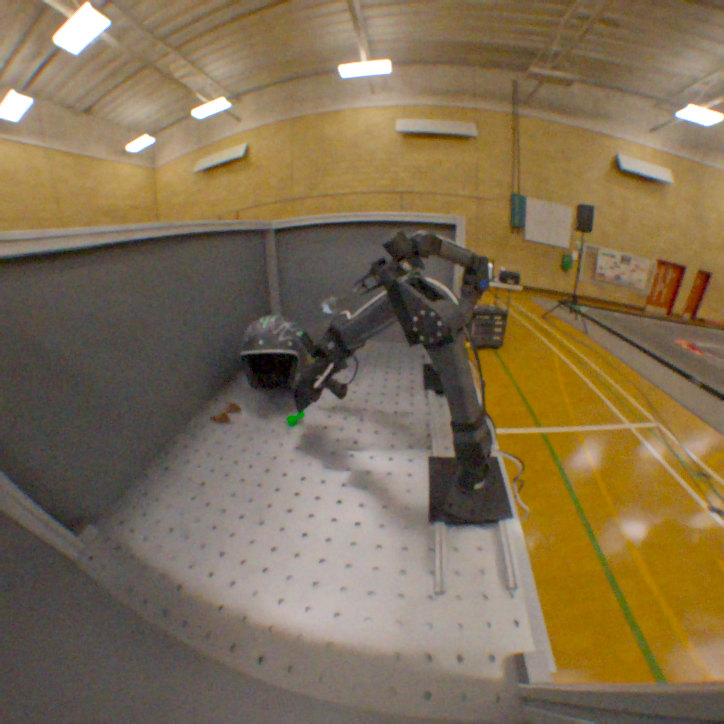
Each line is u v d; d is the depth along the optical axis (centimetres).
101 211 537.8
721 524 62.1
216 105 457.6
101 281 39.3
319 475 58.8
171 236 58.9
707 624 35.5
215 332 88.1
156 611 23.9
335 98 546.4
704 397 163.8
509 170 572.1
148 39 238.6
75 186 429.2
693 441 117.0
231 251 91.1
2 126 224.1
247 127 608.8
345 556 39.6
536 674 16.1
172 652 14.8
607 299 664.3
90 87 307.3
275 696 14.2
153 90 405.9
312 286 127.0
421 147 594.0
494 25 287.9
